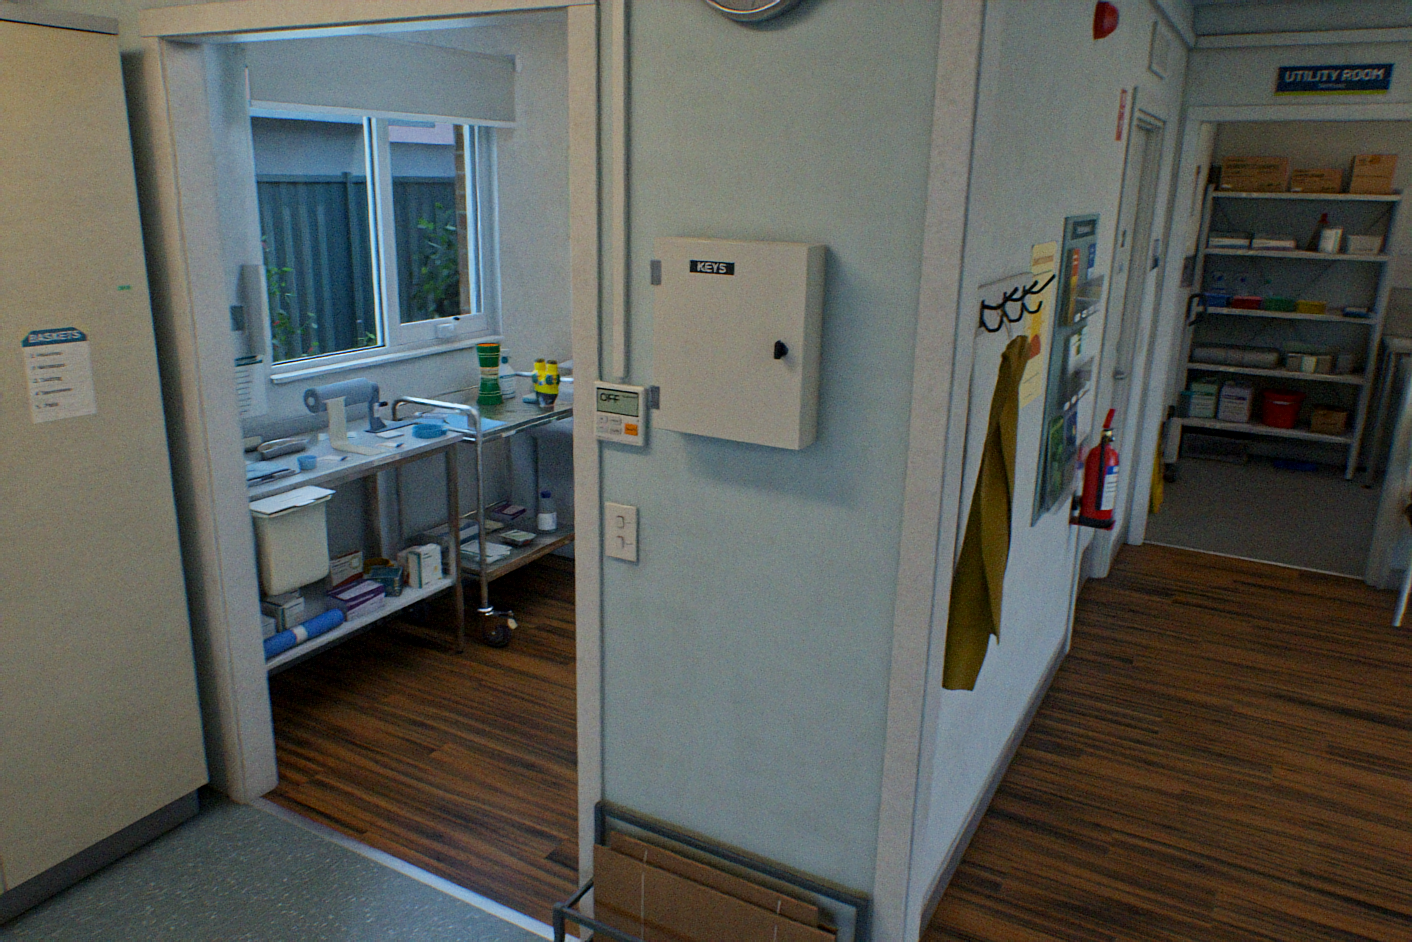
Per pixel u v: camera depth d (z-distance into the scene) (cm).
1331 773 332.8
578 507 216.8
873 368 179.0
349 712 358.2
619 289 199.1
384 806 305.7
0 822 245.0
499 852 286.0
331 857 282.5
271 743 309.9
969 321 175.2
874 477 183.5
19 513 238.2
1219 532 562.9
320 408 352.6
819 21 170.0
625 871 221.3
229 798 308.0
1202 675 397.8
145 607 269.4
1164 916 266.1
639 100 189.6
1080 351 326.4
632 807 230.1
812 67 172.3
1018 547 297.7
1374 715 370.1
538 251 482.9
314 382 381.0
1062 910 267.6
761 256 175.7
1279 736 354.6
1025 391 272.3
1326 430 674.4
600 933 229.4
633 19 186.5
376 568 385.5
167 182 258.3
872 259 174.7
